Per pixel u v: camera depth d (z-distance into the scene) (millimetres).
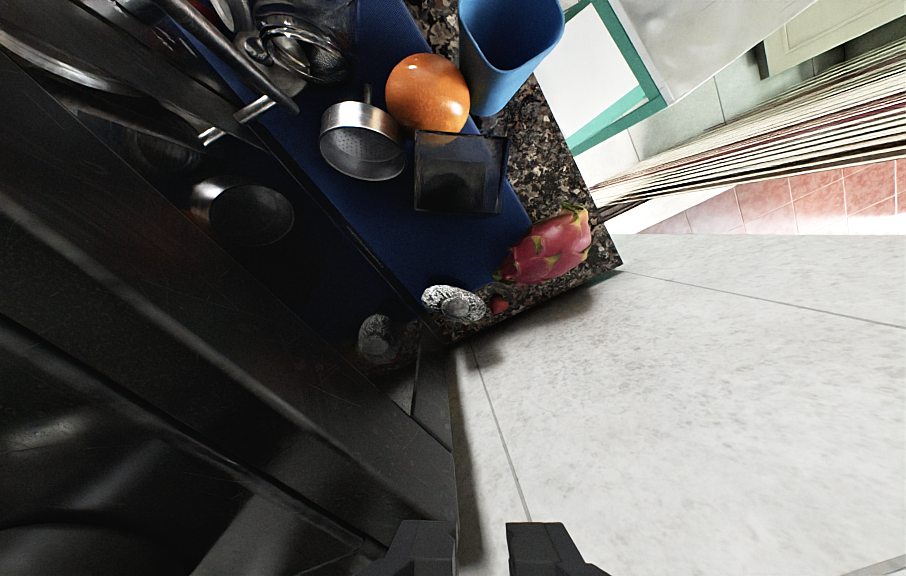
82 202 65
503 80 192
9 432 69
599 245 333
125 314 62
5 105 64
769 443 126
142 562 82
